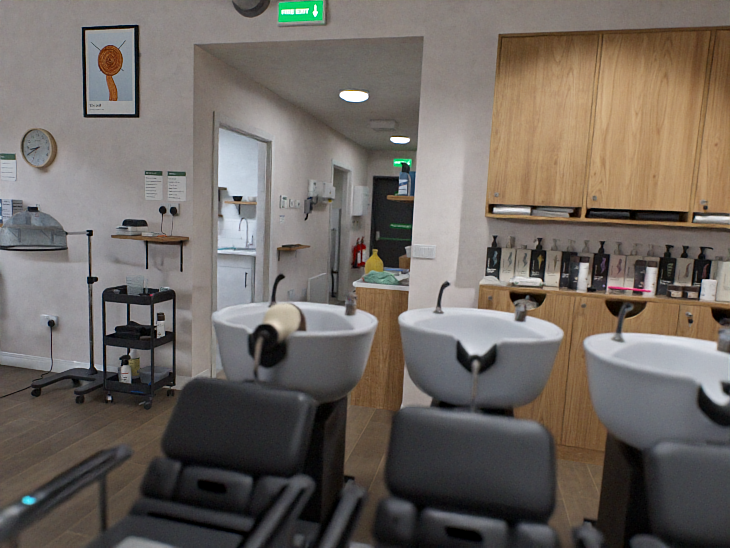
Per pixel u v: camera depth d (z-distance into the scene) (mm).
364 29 3153
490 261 3055
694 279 2804
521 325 2162
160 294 3344
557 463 2873
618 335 1916
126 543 1304
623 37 2623
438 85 3084
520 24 2938
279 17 3222
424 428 1468
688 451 1331
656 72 2604
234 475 1487
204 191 3701
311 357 1792
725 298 2706
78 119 3713
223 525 1403
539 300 3071
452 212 3145
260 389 1625
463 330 2348
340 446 2202
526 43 2735
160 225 3646
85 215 3789
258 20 3309
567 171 2756
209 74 3651
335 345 1802
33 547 1978
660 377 1506
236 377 1900
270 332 1754
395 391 3516
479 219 3111
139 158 3628
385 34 3126
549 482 1346
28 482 2428
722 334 1833
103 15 3573
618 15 2814
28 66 3767
